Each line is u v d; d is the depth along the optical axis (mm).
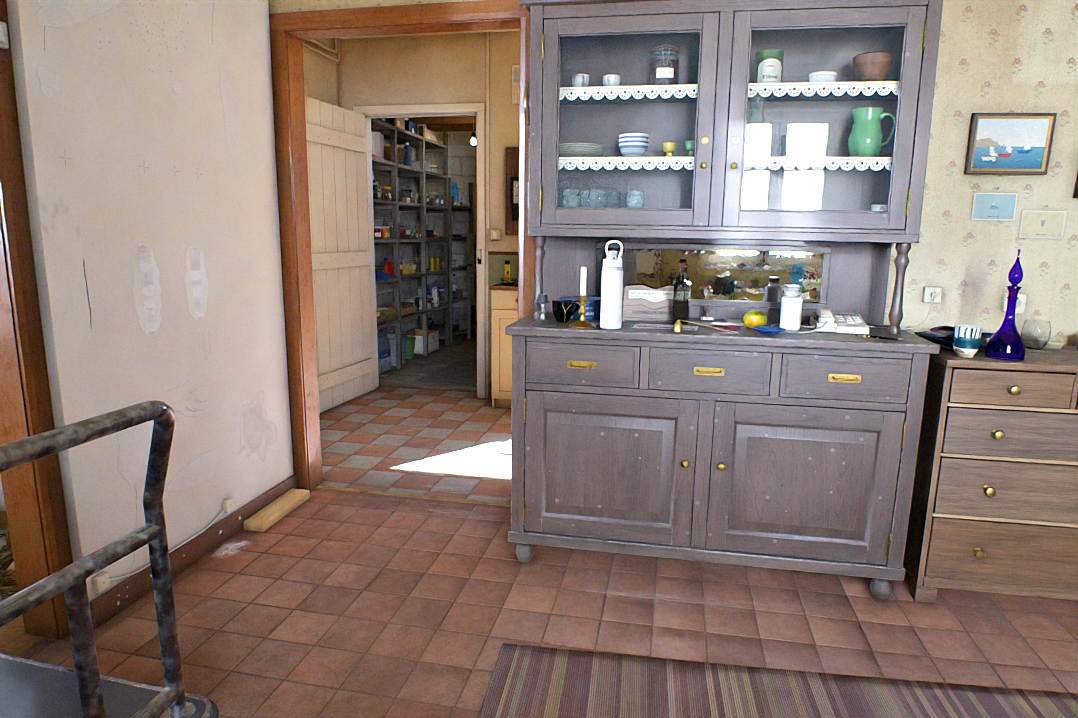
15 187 1775
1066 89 2297
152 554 1210
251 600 2236
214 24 2456
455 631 2089
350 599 2257
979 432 2137
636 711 1733
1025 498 2146
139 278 2178
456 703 1767
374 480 3342
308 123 4166
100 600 2063
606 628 2114
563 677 1866
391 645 2009
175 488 2389
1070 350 2325
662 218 2345
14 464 829
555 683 1840
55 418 1931
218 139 2518
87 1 1917
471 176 7823
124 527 2165
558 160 2382
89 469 2020
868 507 2240
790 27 2159
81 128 1928
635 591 2338
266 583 2347
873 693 1806
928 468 2225
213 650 1963
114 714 1284
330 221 4472
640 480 2369
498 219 4764
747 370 2223
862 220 2221
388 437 4041
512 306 4570
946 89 2371
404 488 3251
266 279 2870
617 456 2370
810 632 2105
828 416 2203
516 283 4823
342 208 4601
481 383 4999
